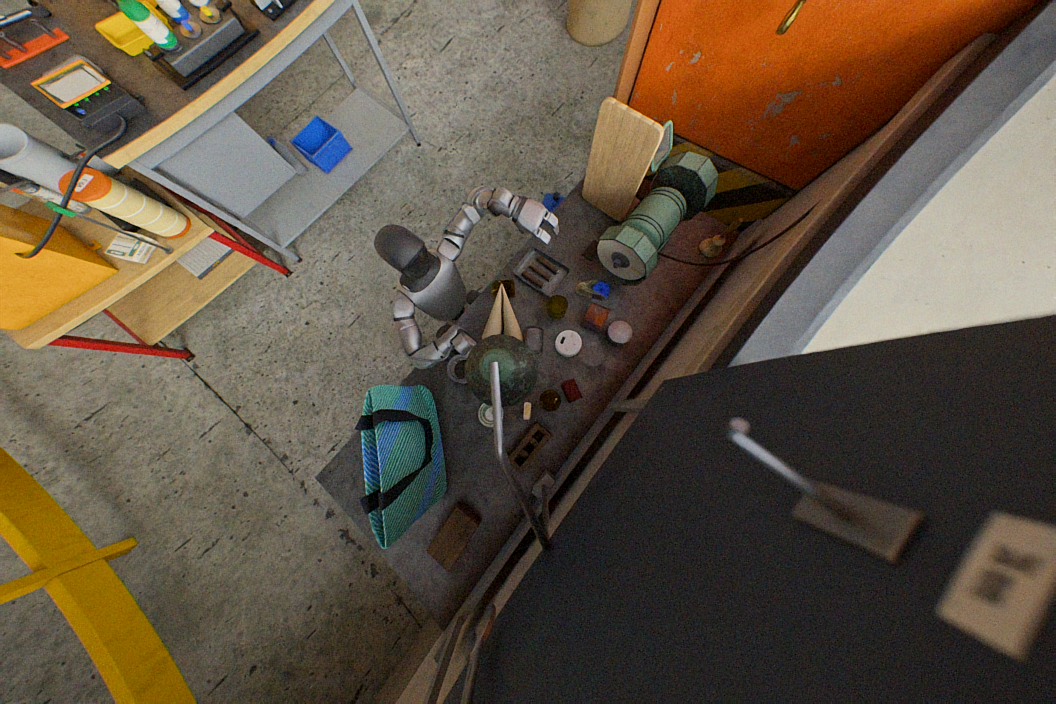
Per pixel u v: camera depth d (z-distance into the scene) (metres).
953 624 0.125
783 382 0.275
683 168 0.892
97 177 1.495
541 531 0.475
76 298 1.663
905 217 0.585
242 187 1.794
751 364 0.341
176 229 1.697
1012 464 0.141
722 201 1.257
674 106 1.106
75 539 1.765
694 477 0.286
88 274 1.638
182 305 2.020
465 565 0.911
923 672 0.124
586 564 0.351
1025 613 0.118
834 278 0.567
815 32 0.820
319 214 2.140
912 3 0.739
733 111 1.014
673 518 0.272
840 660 0.139
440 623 0.883
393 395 0.790
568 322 1.072
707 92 1.019
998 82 0.630
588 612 0.292
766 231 1.055
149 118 1.430
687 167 0.887
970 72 0.671
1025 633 0.116
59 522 1.790
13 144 1.547
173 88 1.464
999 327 0.182
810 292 0.564
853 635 0.140
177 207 1.773
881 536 0.149
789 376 0.274
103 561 1.748
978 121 0.616
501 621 0.469
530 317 1.088
